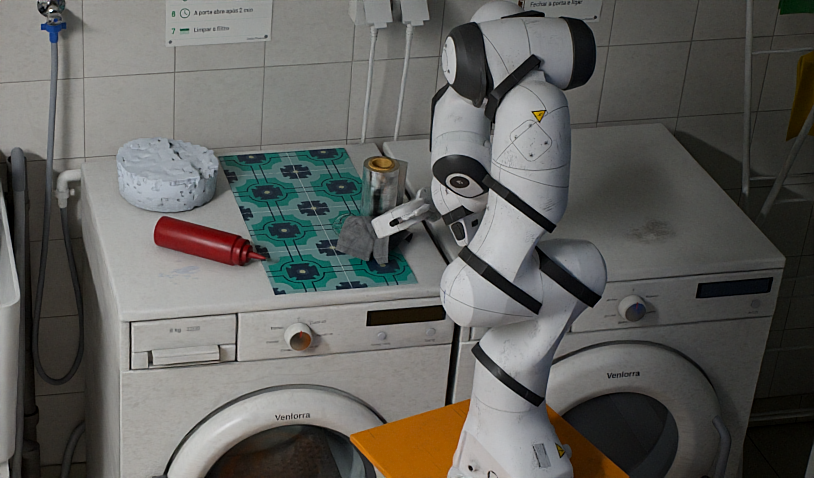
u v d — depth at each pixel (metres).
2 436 3.006
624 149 3.433
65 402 3.711
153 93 3.367
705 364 3.175
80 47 3.291
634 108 3.574
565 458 2.579
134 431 3.031
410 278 2.994
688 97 3.582
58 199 3.417
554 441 2.583
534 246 2.423
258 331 2.961
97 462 3.483
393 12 3.305
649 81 3.546
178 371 2.981
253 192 3.255
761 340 3.168
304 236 3.115
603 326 3.083
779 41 3.549
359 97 3.449
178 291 2.954
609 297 3.052
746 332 3.152
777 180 3.257
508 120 2.375
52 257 3.519
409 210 2.900
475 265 2.432
